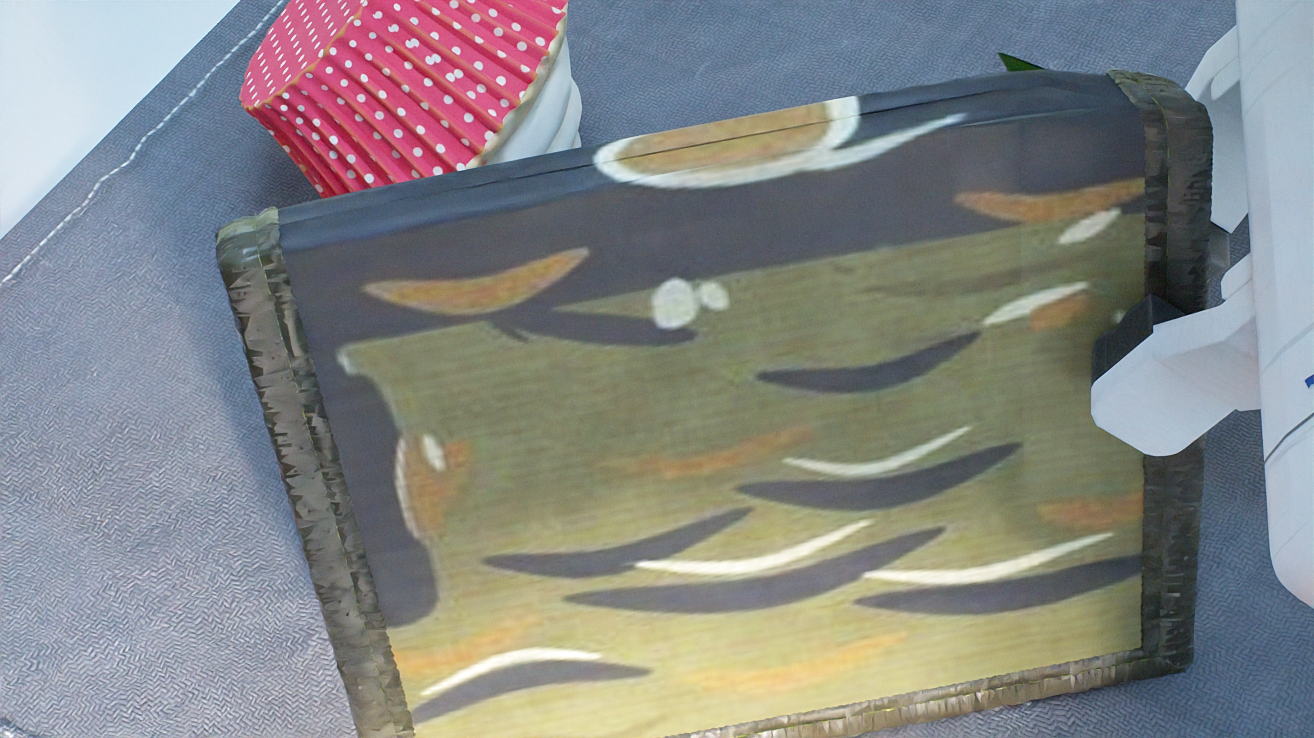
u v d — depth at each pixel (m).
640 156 0.491
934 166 0.495
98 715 0.620
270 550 0.642
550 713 0.577
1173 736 0.591
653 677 0.574
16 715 0.621
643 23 0.734
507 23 0.652
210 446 0.662
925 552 0.561
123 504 0.654
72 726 0.618
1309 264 0.462
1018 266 0.514
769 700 0.584
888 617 0.573
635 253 0.498
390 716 0.570
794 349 0.519
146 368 0.679
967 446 0.543
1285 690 0.595
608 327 0.509
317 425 0.513
